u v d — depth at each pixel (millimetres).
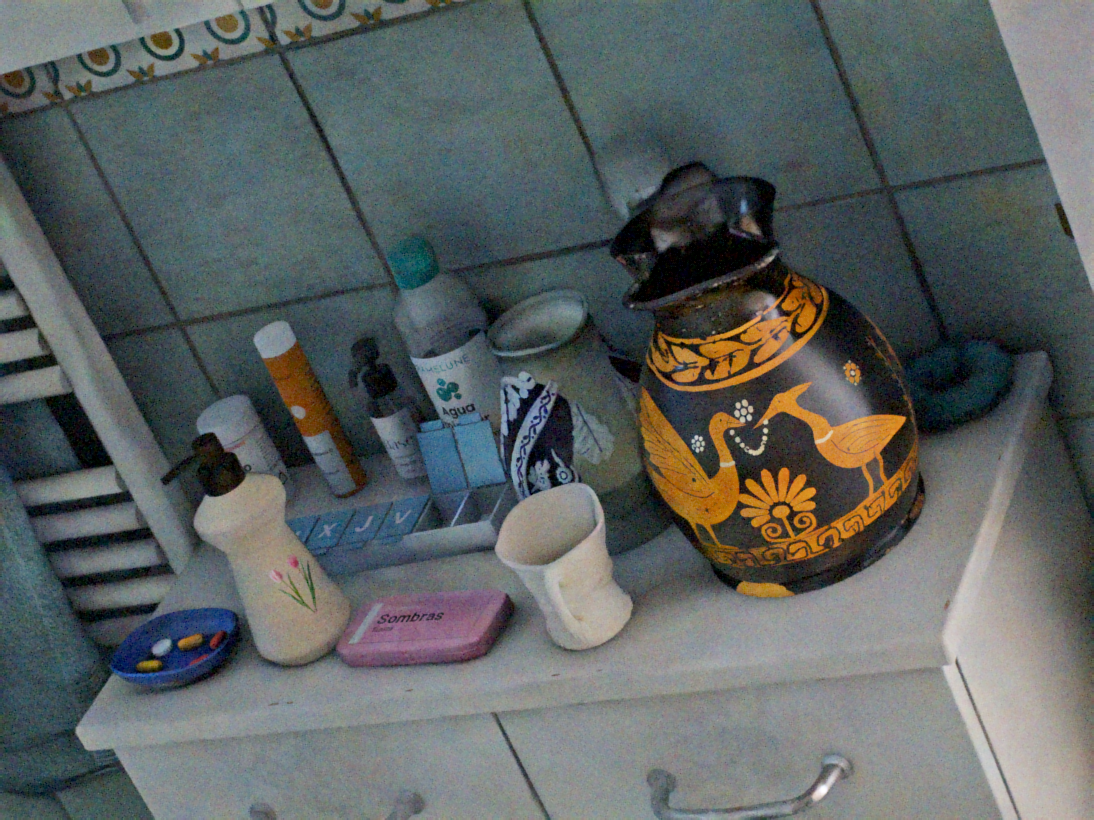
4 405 2248
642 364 1952
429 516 2063
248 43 2030
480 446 2045
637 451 1907
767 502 1769
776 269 1780
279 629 1977
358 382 2185
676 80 1927
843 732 1810
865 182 1924
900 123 1887
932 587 1770
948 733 1780
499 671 1889
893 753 1806
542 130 1989
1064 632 1942
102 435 2209
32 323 2266
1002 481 1842
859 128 1900
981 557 1792
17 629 2352
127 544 2276
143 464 2217
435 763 1957
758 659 1783
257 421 2186
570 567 1834
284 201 2105
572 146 1988
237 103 2065
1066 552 1967
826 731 1814
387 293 2123
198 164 2112
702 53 1907
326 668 1980
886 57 1861
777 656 1777
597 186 2001
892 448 1789
